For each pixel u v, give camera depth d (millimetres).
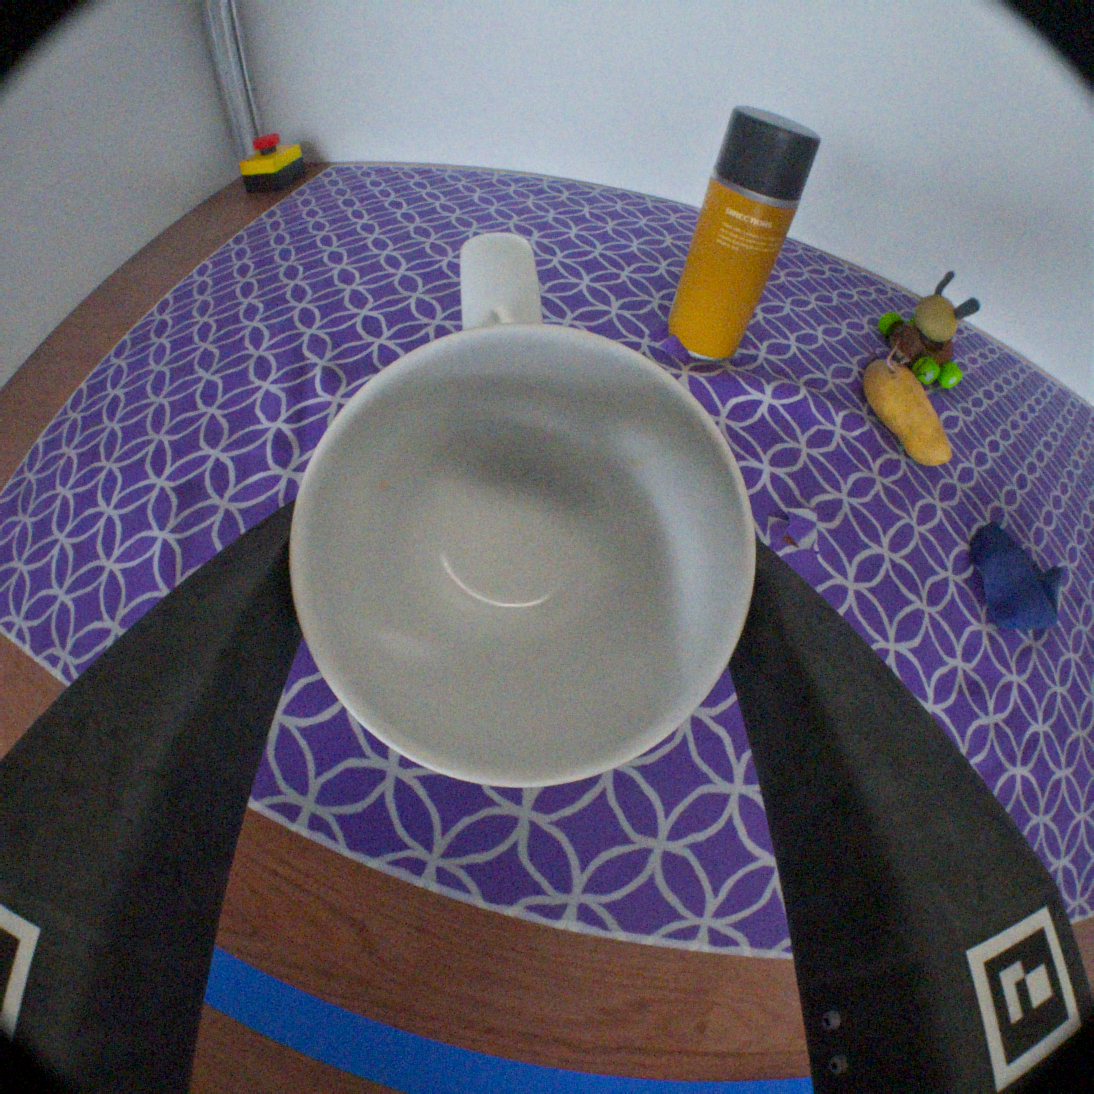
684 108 438
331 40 409
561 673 129
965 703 258
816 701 63
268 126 532
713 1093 150
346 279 414
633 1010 176
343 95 488
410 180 540
